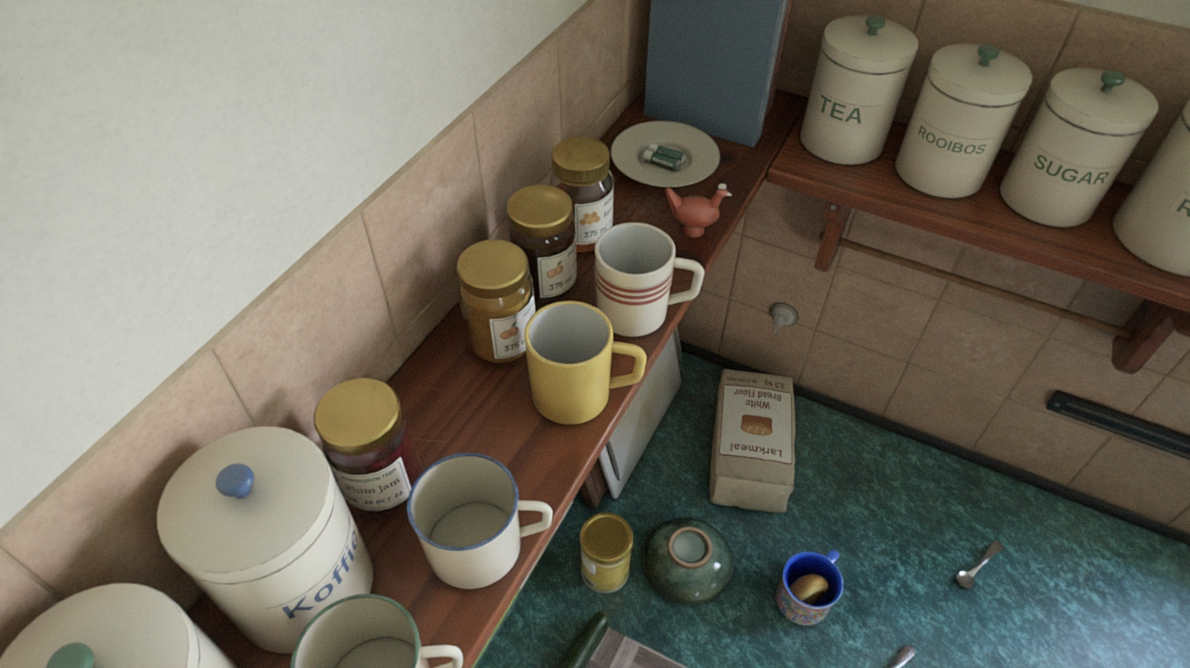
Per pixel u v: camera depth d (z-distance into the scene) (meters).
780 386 1.499
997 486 1.465
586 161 0.847
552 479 0.725
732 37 0.973
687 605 1.309
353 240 0.669
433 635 0.629
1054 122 0.894
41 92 0.398
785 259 1.390
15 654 0.465
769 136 1.087
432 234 0.781
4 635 0.491
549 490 0.717
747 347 1.595
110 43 0.422
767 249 1.394
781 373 1.601
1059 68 0.975
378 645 0.620
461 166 0.784
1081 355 1.243
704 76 1.028
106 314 0.479
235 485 0.517
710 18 0.969
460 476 0.669
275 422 0.661
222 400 0.594
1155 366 1.196
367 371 0.764
